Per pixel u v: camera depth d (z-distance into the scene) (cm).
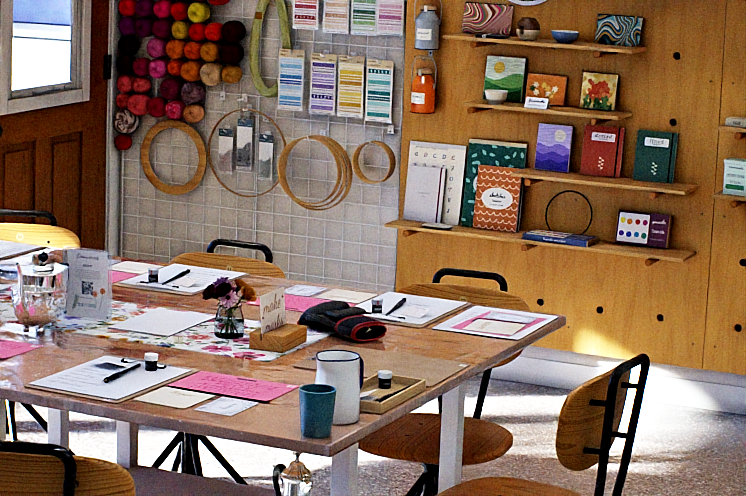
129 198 810.1
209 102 787.3
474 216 733.8
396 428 525.5
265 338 464.5
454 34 720.2
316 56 759.5
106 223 806.8
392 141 756.3
